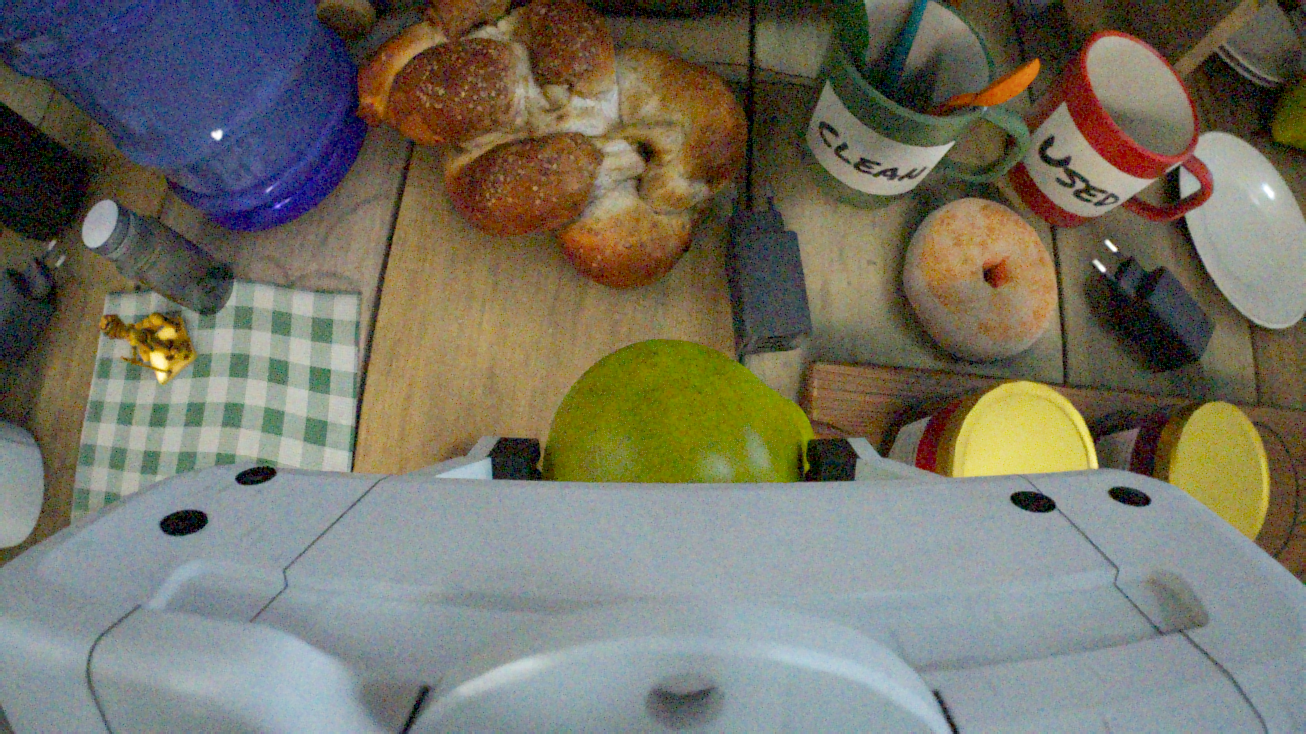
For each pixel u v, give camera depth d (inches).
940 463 8.92
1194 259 13.24
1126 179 10.60
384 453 12.42
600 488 4.26
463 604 3.08
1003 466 8.60
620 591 3.09
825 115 11.45
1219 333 12.80
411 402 12.64
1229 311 12.93
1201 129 14.16
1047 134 11.59
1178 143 10.35
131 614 2.00
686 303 13.03
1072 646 2.48
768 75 14.24
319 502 3.95
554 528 3.72
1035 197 12.92
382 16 14.86
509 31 12.41
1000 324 11.59
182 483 3.97
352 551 3.38
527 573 3.24
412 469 12.35
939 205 13.49
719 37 14.50
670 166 11.77
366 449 12.44
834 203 13.49
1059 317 12.97
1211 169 13.31
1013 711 2.02
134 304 13.18
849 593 2.98
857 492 4.08
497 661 2.02
